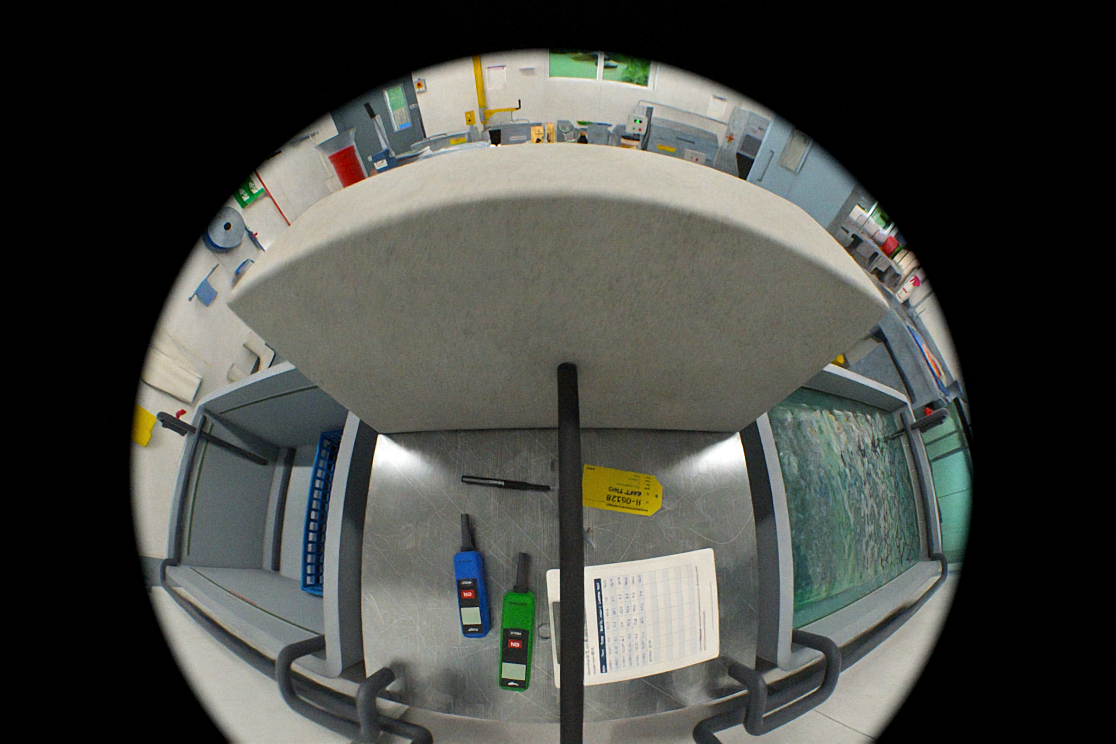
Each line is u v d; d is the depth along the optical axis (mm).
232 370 1142
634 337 211
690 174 125
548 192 98
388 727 243
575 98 1139
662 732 357
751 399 291
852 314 124
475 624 297
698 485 376
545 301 177
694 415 346
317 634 391
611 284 160
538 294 170
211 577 424
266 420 696
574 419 233
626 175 109
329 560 353
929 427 390
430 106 1050
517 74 832
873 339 1006
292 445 959
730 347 208
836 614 373
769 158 774
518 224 116
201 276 608
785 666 293
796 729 228
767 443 409
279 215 1067
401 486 377
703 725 247
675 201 97
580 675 175
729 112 892
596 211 108
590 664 305
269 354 1512
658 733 357
